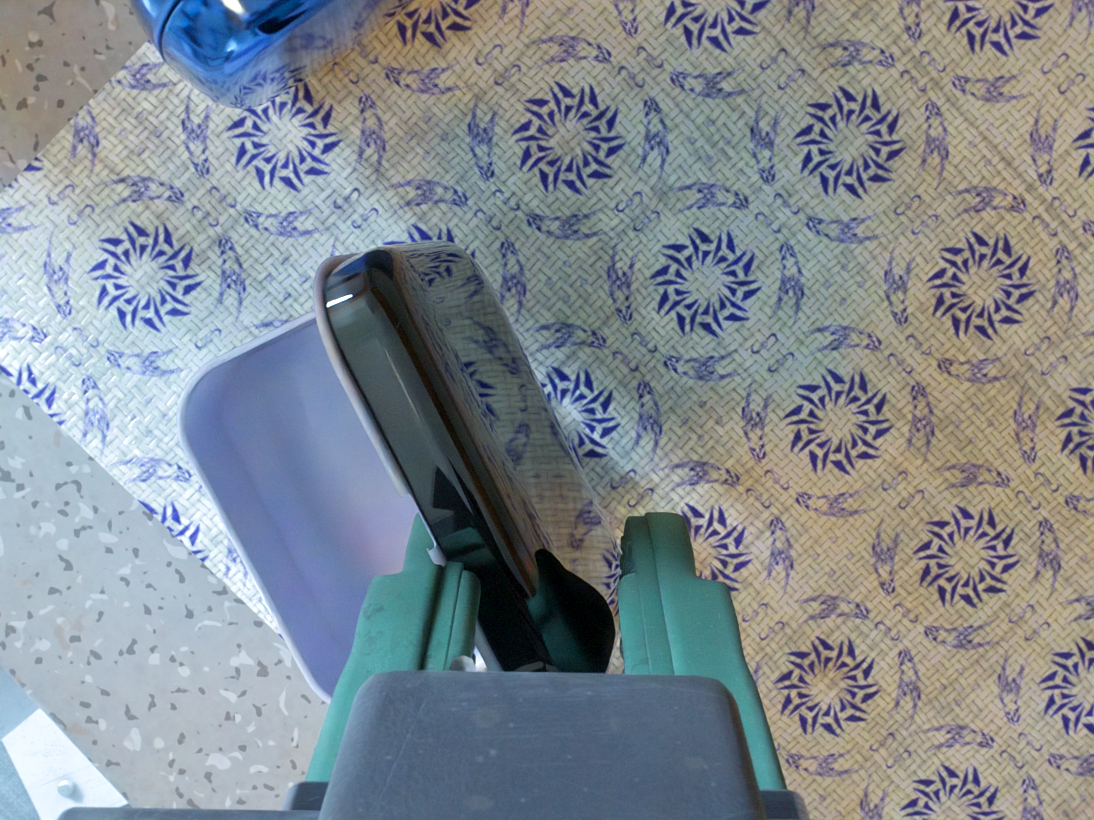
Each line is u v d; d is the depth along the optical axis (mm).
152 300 231
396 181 229
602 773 67
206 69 170
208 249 230
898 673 244
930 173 231
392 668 125
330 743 113
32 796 1161
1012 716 245
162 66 226
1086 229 233
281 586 215
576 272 232
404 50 226
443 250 178
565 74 227
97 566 240
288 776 246
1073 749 247
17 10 226
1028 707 245
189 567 240
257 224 230
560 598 156
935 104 230
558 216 231
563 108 228
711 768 68
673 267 232
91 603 241
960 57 229
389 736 70
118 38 227
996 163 231
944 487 239
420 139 228
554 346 234
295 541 233
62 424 234
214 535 237
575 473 193
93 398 233
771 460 238
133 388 233
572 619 156
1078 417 238
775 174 231
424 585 143
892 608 242
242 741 245
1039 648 244
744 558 240
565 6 226
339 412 234
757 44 228
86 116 226
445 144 229
